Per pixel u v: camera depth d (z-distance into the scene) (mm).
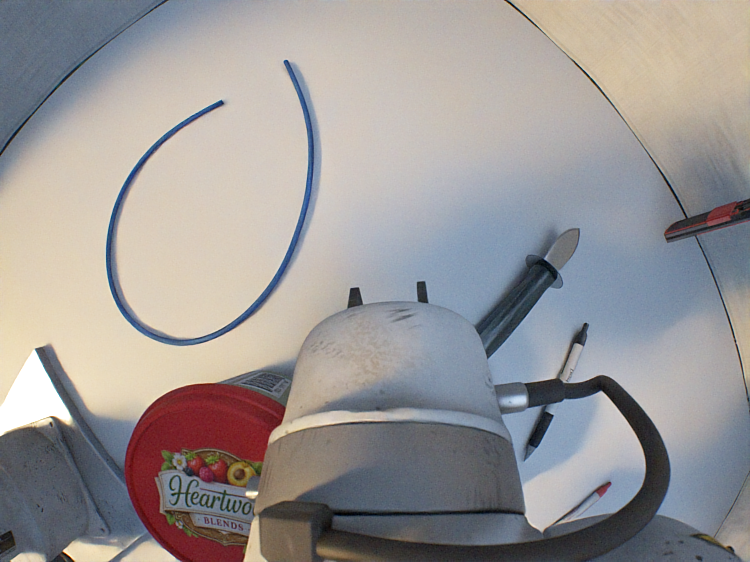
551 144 284
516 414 249
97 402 197
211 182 232
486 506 52
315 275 237
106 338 205
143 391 207
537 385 98
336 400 83
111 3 186
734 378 316
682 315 296
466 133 270
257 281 231
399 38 273
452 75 276
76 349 198
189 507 107
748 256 247
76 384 194
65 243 205
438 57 277
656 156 307
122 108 224
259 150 241
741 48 119
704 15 132
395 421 64
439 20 285
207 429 114
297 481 57
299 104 250
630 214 294
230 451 114
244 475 114
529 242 267
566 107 296
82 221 210
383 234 248
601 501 254
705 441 292
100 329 205
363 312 110
